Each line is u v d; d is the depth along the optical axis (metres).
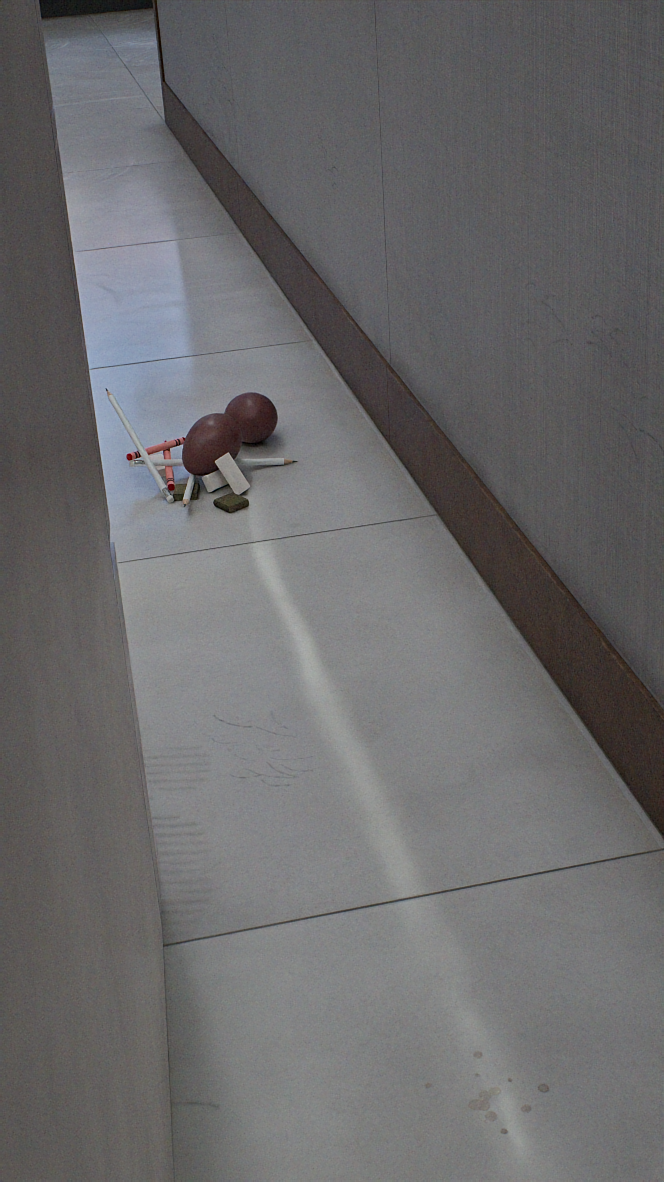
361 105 1.747
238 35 2.467
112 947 0.631
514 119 1.255
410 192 1.600
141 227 2.783
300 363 2.112
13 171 0.571
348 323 1.969
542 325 1.265
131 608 1.525
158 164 3.214
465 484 1.547
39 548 0.513
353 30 1.730
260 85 2.345
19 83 0.645
